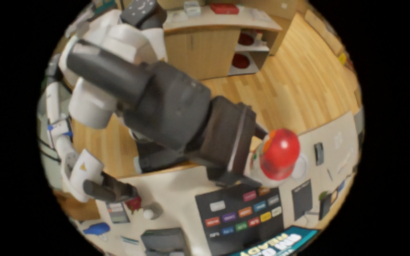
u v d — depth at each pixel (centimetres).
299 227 30.6
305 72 209.9
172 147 15.6
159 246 36.3
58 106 31.1
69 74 29.4
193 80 15.4
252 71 183.8
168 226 48.0
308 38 271.5
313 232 19.2
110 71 9.1
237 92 182.7
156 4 29.2
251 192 50.0
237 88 185.0
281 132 15.1
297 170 56.4
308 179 55.6
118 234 43.2
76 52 7.6
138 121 13.4
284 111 176.7
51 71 23.4
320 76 213.0
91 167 23.3
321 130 65.8
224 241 42.5
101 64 8.7
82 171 21.6
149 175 55.6
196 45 122.7
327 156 60.1
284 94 186.7
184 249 37.1
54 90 28.2
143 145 137.4
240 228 44.4
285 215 49.6
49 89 25.4
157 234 40.0
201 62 146.7
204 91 15.2
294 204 51.1
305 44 251.8
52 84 26.5
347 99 204.5
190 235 46.9
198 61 144.3
